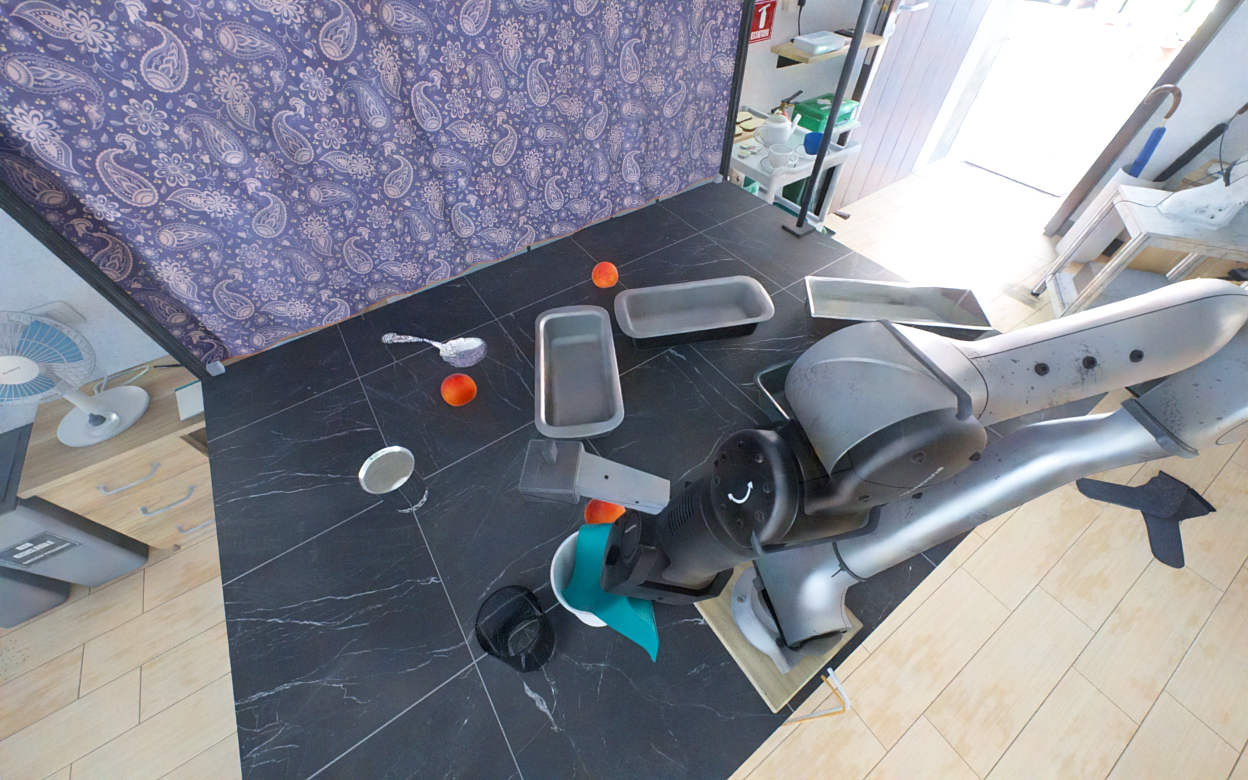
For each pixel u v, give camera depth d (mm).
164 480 1352
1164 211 1762
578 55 883
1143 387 273
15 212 581
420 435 750
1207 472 1678
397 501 624
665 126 1098
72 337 1305
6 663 1346
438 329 915
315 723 504
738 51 1062
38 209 611
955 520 349
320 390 816
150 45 574
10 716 1263
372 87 729
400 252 922
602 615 476
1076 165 3247
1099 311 215
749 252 1068
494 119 873
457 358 858
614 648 546
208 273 760
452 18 734
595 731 495
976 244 2638
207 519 1518
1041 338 208
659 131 1102
